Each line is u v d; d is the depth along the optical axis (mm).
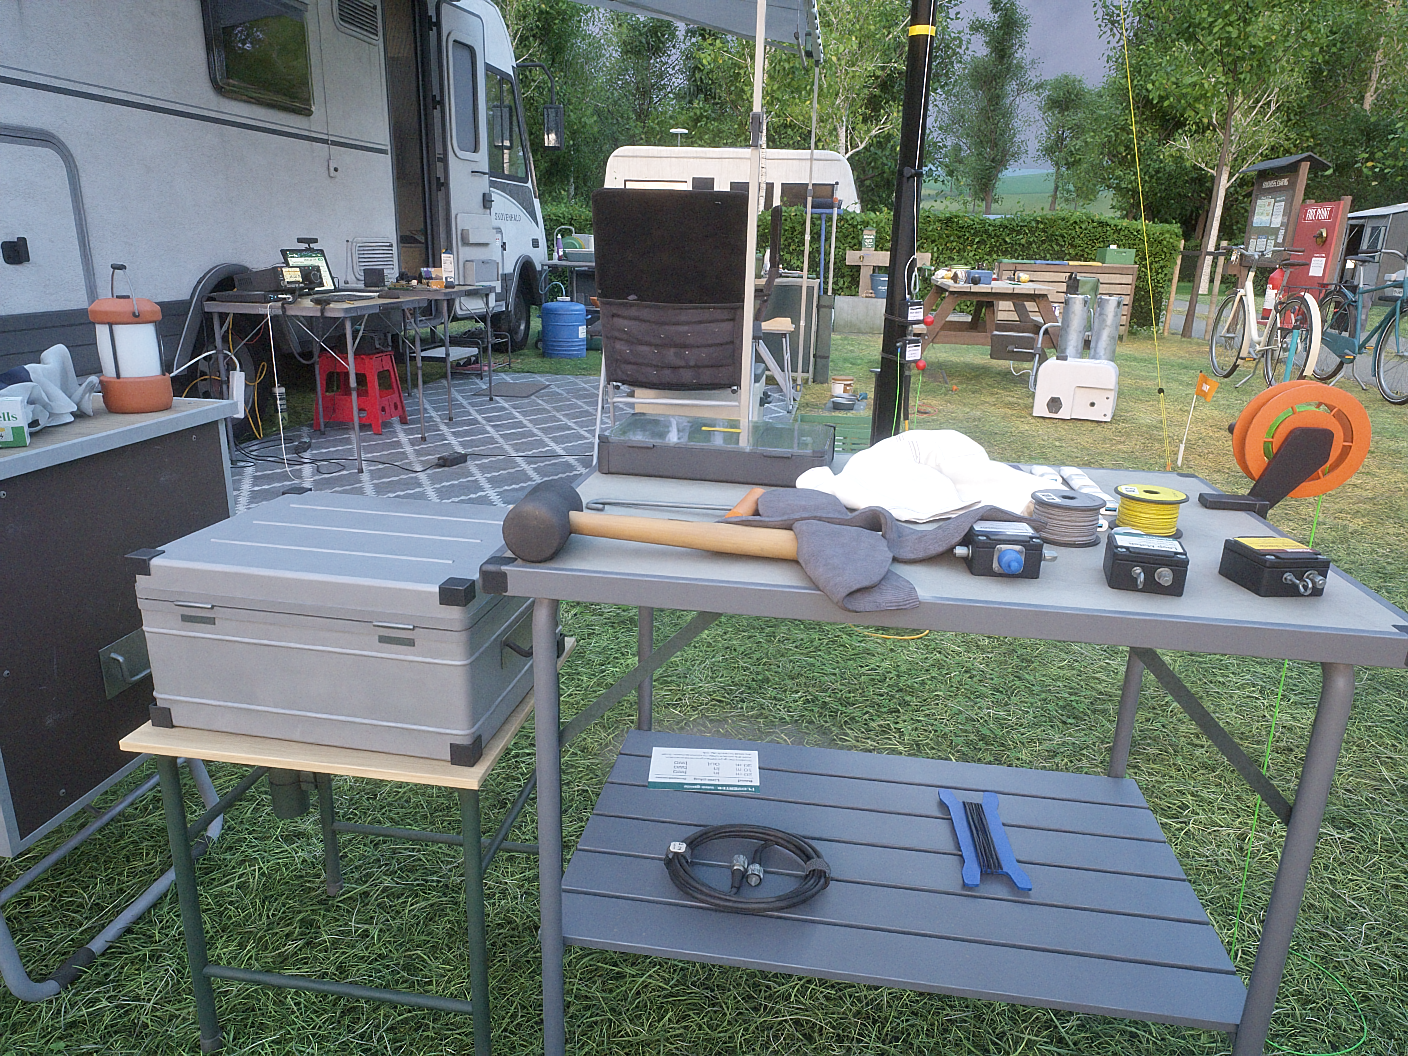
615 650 2333
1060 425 5527
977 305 7562
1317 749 772
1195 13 10713
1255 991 845
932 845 1129
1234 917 1465
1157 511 922
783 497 935
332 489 3706
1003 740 1972
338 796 1693
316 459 4167
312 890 1466
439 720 980
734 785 1241
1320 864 1599
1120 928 1000
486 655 1004
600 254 3253
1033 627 743
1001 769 1299
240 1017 1215
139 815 1624
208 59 3965
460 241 6401
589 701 2087
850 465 1100
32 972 1266
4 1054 1148
